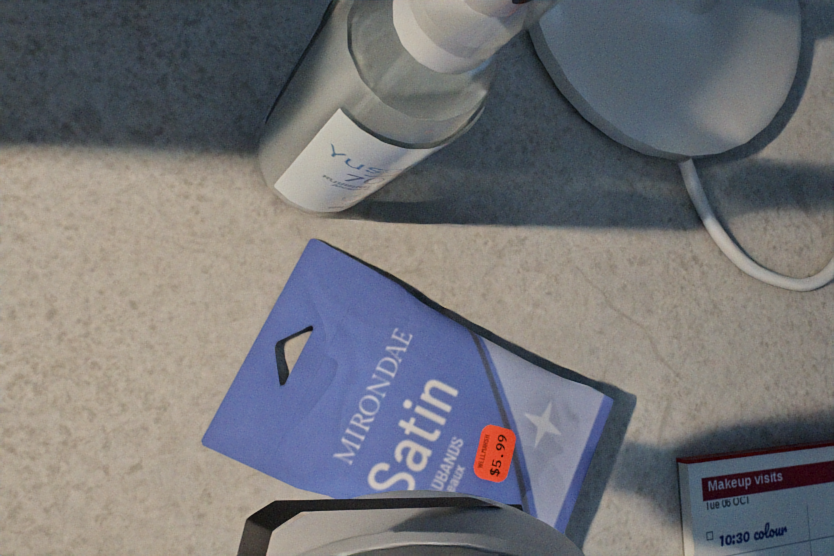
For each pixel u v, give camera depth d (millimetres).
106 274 245
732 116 332
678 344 331
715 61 330
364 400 265
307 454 258
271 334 261
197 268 256
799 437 352
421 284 287
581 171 321
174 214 255
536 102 317
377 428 263
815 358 361
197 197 259
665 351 328
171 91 260
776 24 348
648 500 316
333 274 271
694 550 313
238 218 263
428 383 270
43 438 233
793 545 334
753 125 342
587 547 302
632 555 310
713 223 338
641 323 324
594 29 308
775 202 363
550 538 134
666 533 317
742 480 327
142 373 246
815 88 382
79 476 236
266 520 100
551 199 314
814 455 344
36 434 232
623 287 323
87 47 251
